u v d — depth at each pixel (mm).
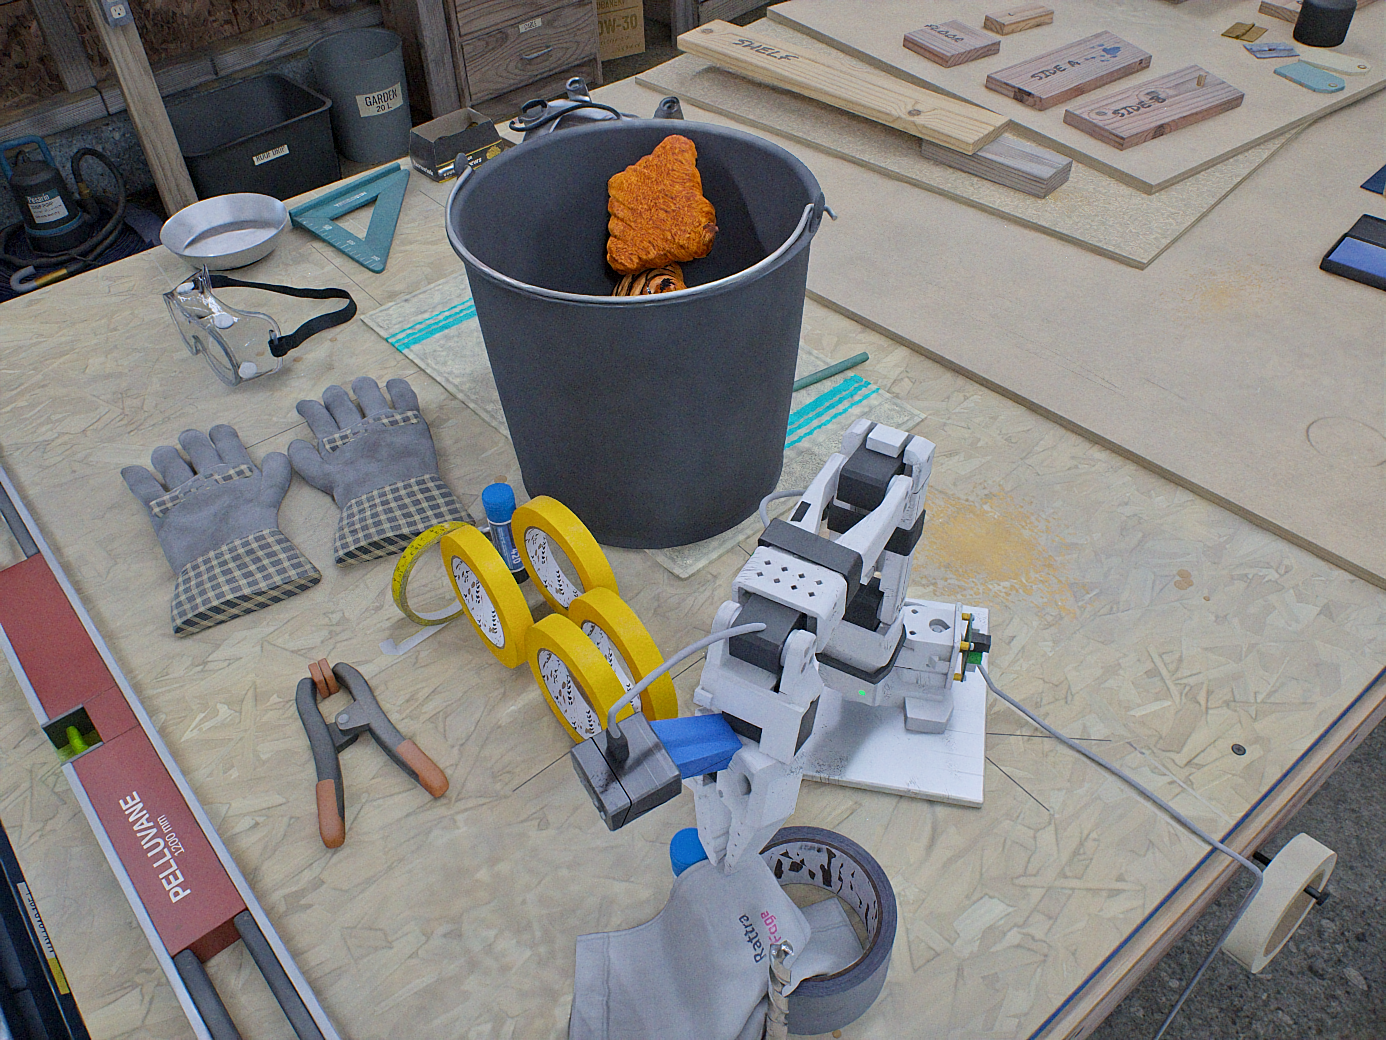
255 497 1016
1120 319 1193
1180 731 830
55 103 3296
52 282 3038
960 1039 676
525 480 1029
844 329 1214
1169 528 983
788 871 738
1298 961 1663
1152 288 1234
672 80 1644
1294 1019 1602
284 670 897
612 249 973
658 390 839
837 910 735
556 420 882
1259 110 1487
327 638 920
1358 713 858
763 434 935
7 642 887
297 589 953
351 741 840
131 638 926
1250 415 1072
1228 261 1269
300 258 1356
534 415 896
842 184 1424
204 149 3507
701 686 594
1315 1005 1615
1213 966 1662
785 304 855
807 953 666
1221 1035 1590
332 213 1406
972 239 1318
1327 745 838
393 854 777
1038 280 1251
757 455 947
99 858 780
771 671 577
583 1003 694
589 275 1061
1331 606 913
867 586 744
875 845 771
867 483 650
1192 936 1696
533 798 806
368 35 3593
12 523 987
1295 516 972
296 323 1255
